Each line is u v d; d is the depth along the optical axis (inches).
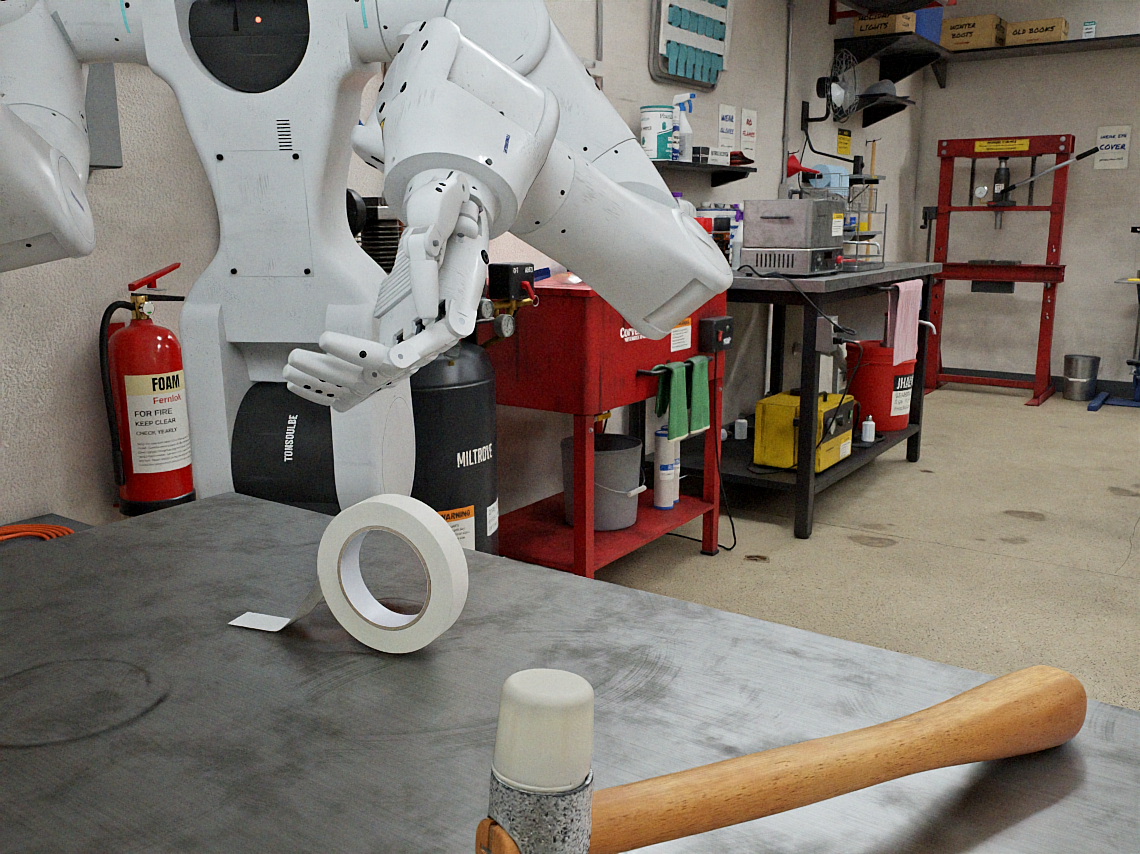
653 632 19.67
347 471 39.23
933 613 110.62
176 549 24.67
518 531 117.06
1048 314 234.47
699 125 159.58
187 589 22.01
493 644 19.14
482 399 89.97
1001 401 236.36
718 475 128.18
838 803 13.93
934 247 260.16
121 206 80.96
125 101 80.22
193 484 83.19
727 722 16.17
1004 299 252.60
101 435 81.81
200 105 36.28
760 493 158.62
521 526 118.94
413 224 19.42
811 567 125.19
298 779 14.56
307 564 23.58
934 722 13.57
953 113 251.96
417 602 21.23
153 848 12.98
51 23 35.58
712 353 121.82
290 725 16.11
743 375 184.55
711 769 11.54
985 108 247.54
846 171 201.59
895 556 129.14
